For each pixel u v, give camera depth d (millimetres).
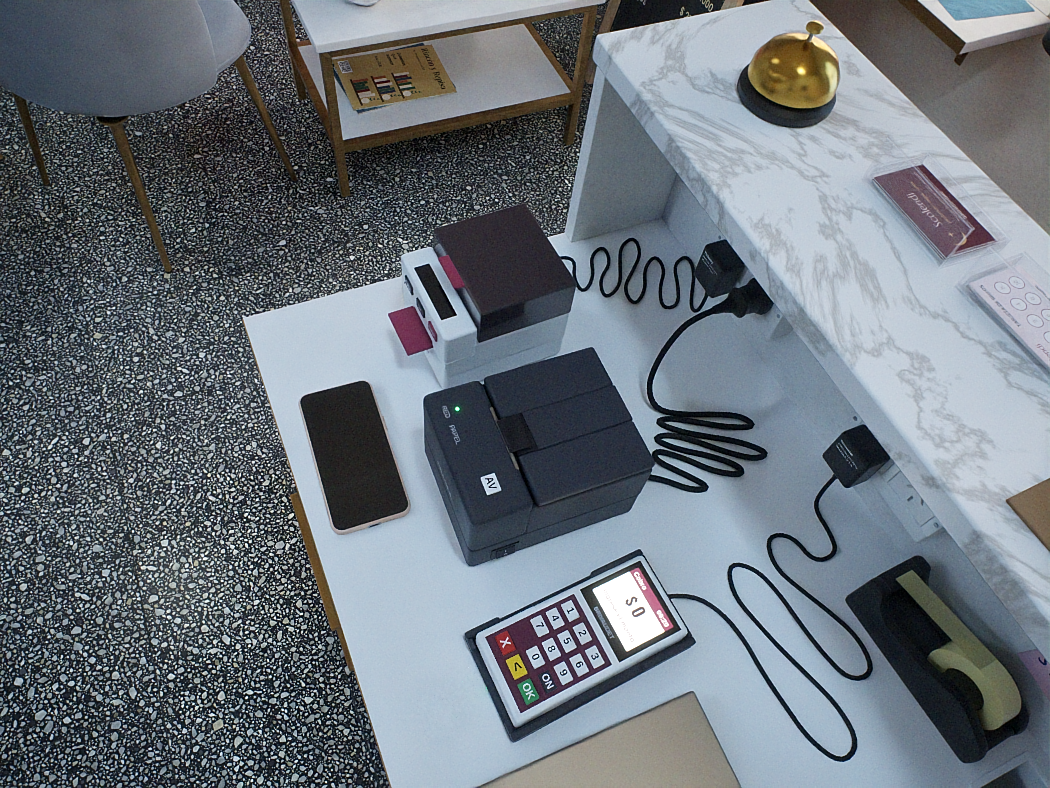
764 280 578
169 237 1878
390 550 683
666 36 703
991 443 498
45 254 1817
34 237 1840
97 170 1972
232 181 1996
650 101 652
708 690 644
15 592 1409
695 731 605
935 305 557
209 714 1330
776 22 730
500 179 2092
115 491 1526
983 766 633
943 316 552
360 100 1953
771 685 647
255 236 1905
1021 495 476
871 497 739
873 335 537
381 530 692
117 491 1526
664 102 653
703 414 782
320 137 2113
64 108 1487
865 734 637
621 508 699
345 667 1389
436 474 698
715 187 603
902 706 652
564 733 616
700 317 729
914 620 670
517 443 629
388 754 597
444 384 758
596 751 591
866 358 526
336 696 1362
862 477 666
